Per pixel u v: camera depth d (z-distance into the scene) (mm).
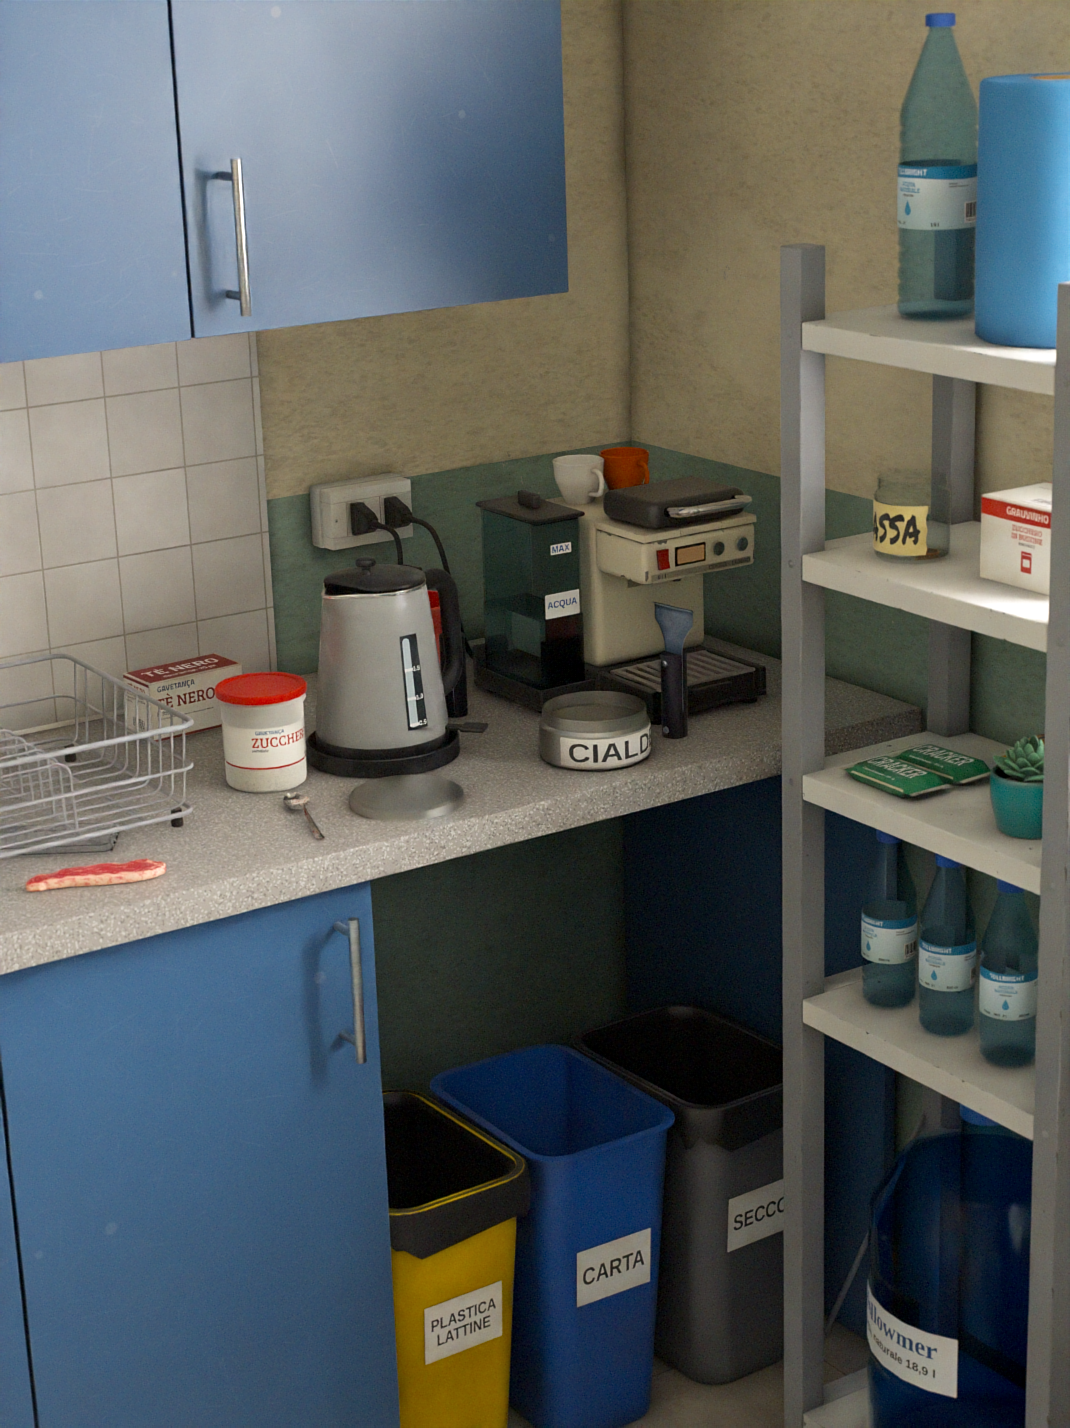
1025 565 2676
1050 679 2561
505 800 2856
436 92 2896
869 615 3208
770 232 3228
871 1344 3025
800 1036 3037
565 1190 3106
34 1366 2699
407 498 3331
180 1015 2698
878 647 3205
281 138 2803
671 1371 3397
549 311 3446
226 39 2741
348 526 3290
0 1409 2688
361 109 2849
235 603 3273
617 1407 3258
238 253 2762
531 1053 3388
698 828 3556
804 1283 3136
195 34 2720
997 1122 2764
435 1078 3310
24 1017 2597
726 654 3227
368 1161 2880
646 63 3378
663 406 3493
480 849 2815
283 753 2896
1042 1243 2737
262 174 2801
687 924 3625
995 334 2595
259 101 2779
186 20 2710
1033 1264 2756
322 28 2800
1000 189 2550
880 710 3131
